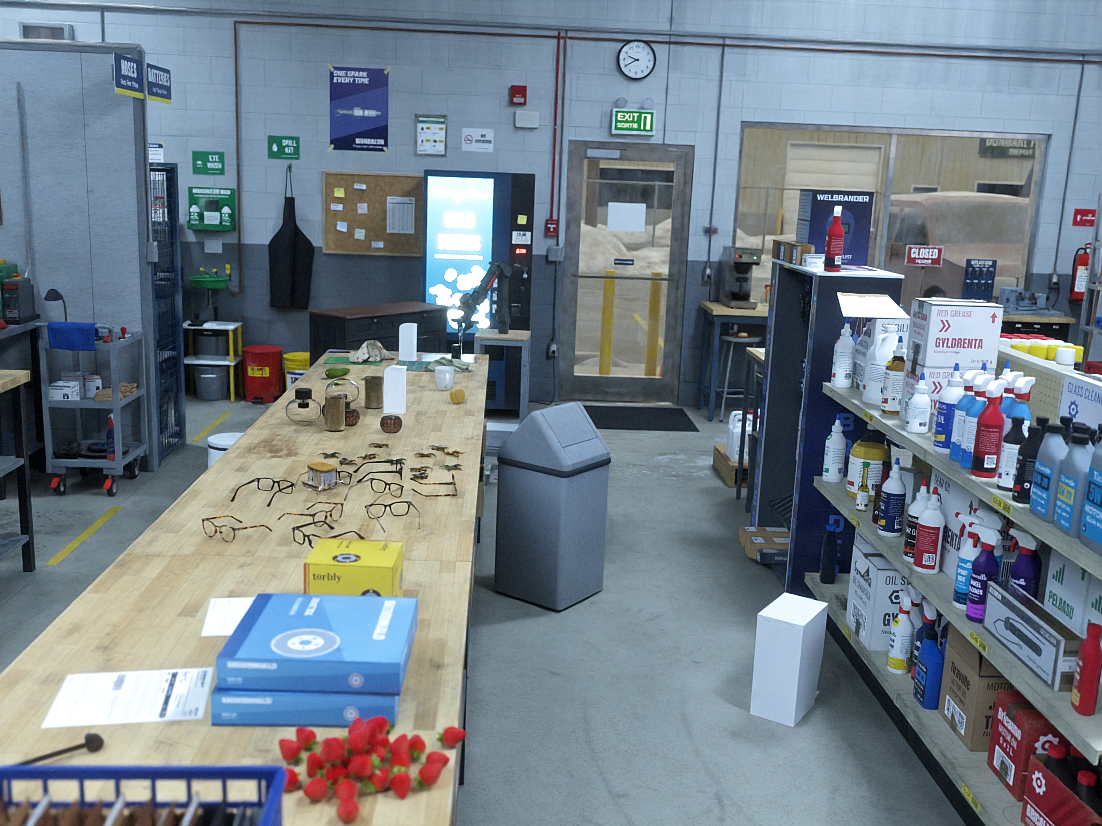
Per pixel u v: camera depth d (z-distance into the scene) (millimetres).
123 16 8245
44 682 2146
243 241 8636
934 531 3494
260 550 2930
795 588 4930
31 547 4849
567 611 4670
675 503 6307
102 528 5481
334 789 1817
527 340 6276
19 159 6102
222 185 8538
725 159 8648
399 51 8377
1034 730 2983
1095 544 2506
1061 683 2724
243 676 1995
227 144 8473
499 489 4730
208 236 8617
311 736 1926
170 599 2577
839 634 4422
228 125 8443
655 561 5330
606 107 8527
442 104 8473
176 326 6965
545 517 4603
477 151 8557
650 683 4032
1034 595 3107
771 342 5405
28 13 8214
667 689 3990
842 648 4379
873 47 8510
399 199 8602
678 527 5870
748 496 6162
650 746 3583
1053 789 2792
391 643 2074
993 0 8471
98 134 6090
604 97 8510
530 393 8990
